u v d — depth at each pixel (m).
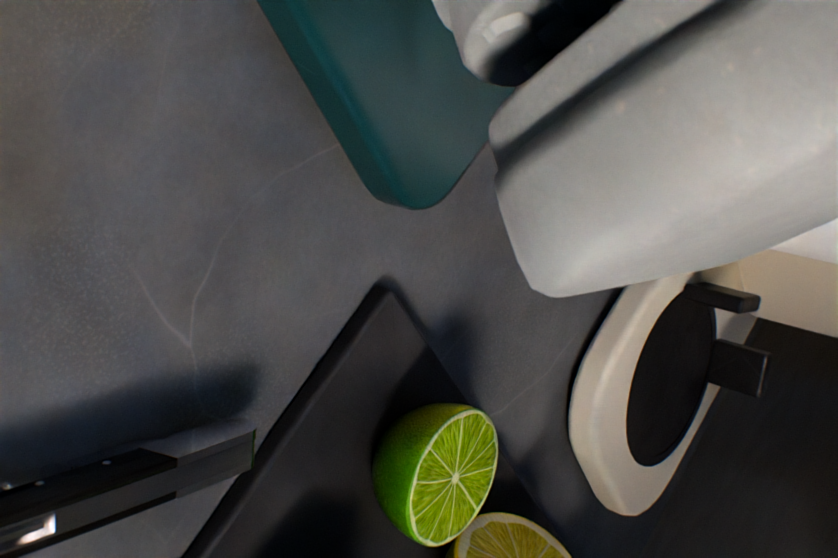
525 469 0.434
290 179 0.285
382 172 0.283
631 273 0.055
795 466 0.616
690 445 0.581
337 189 0.301
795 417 0.637
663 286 0.451
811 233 0.353
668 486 0.570
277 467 0.299
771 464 0.623
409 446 0.308
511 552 0.372
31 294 0.231
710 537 0.608
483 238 0.367
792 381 0.654
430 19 0.278
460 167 0.306
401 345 0.331
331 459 0.317
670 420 0.495
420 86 0.282
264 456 0.298
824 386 0.643
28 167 0.223
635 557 0.557
